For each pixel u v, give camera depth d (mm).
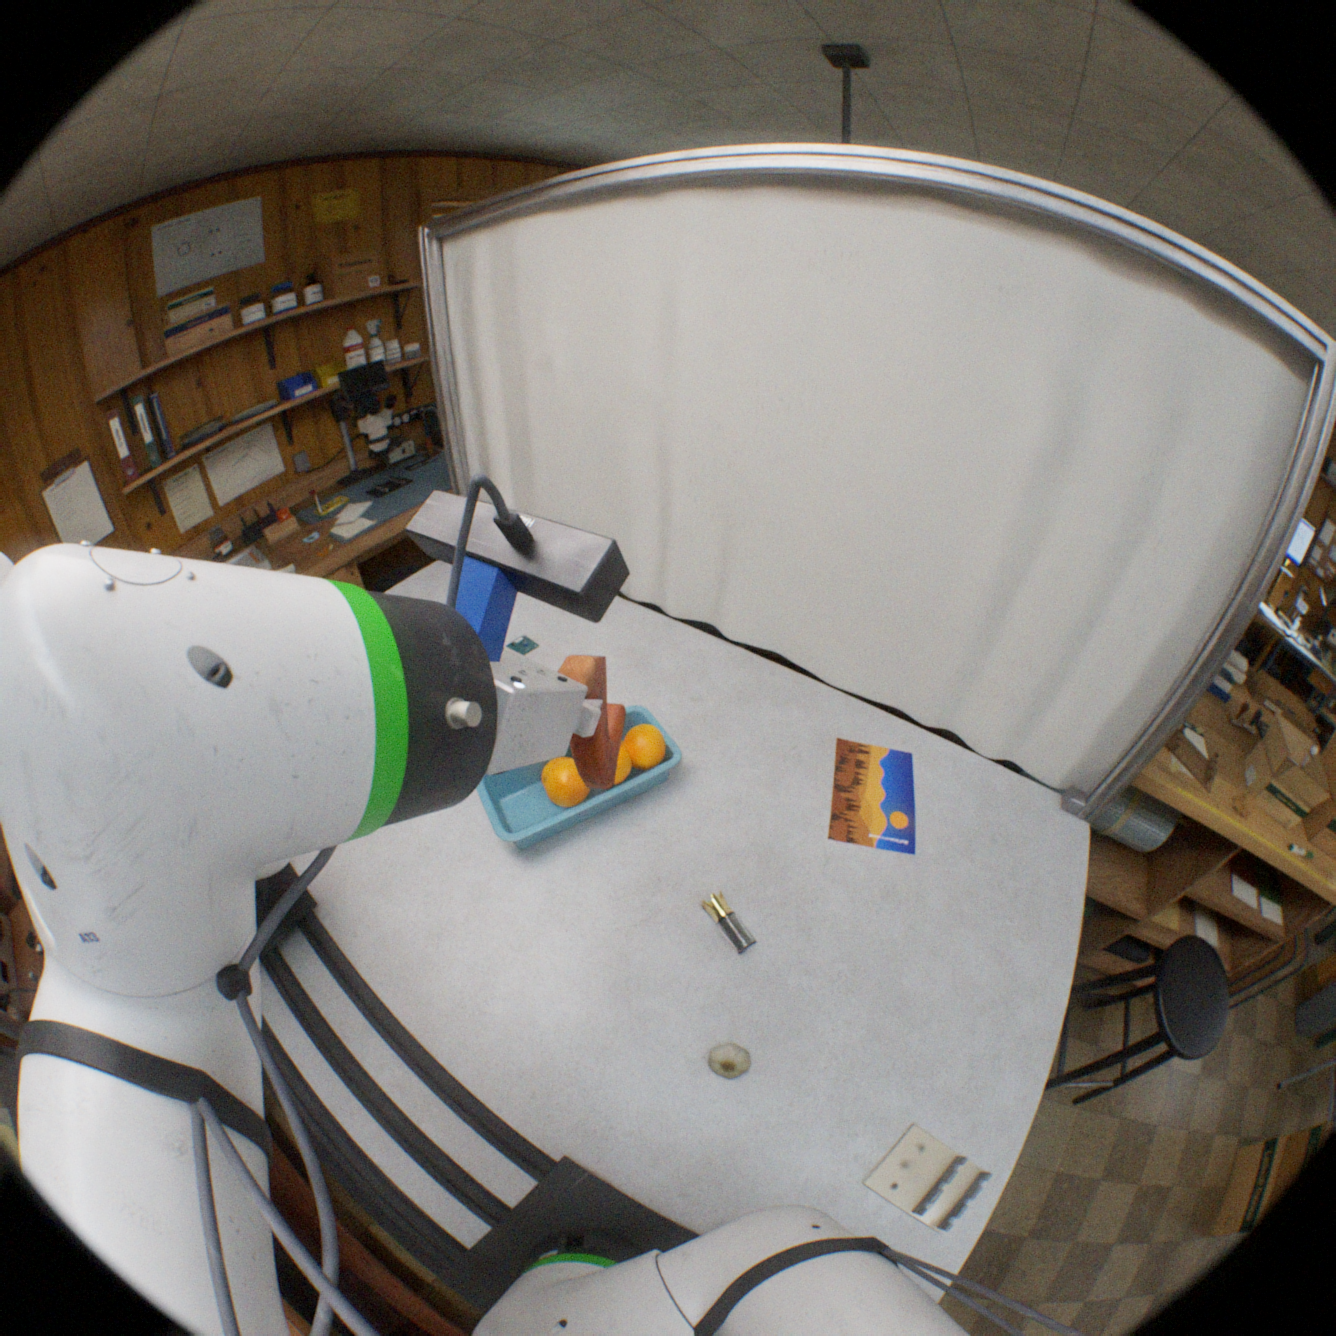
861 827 714
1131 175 446
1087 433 446
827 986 536
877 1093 418
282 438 1376
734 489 844
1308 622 1443
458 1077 434
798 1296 104
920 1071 430
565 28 440
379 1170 311
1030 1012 456
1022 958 520
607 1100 431
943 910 599
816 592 869
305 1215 427
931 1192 289
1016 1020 453
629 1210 305
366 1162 308
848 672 909
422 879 638
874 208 425
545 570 203
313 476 1550
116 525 914
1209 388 278
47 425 526
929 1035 465
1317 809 397
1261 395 216
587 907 626
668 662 993
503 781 734
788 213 489
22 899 371
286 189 802
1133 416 379
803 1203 319
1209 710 749
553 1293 144
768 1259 146
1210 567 388
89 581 61
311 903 549
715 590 1022
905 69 481
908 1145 352
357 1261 373
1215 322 221
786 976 551
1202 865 650
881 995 518
